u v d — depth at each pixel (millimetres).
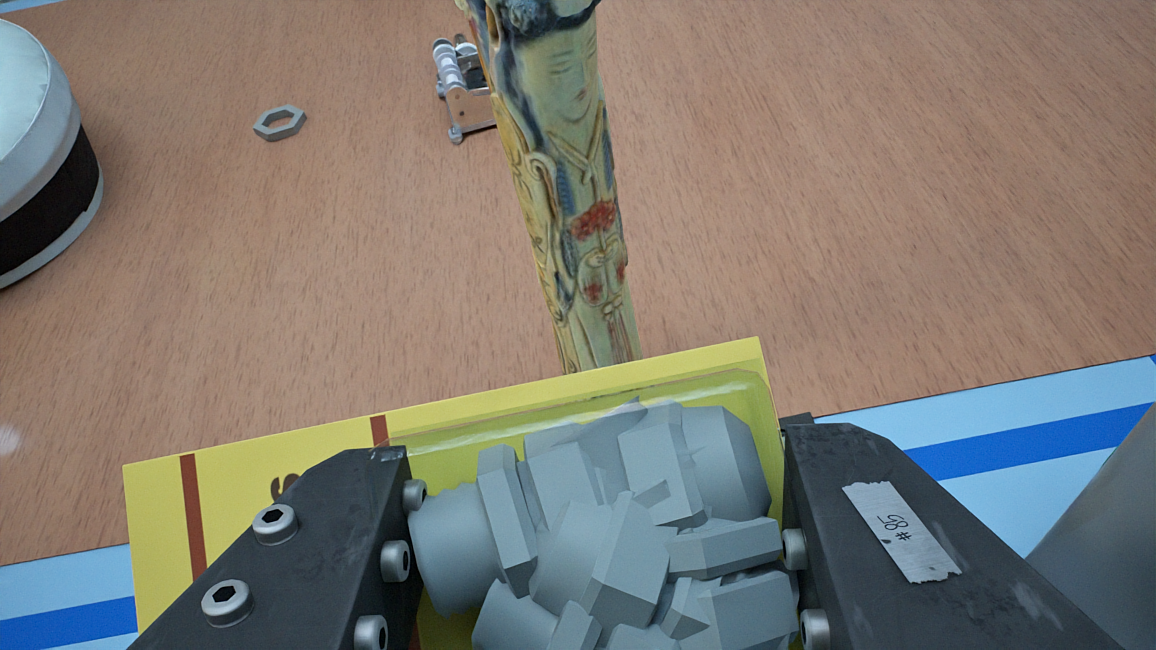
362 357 377
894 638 103
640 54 514
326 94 533
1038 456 301
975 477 300
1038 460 300
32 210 438
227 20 623
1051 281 353
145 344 402
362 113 512
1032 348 332
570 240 267
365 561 121
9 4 704
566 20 213
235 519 161
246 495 161
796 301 365
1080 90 434
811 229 393
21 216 434
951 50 473
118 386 386
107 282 437
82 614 311
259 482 161
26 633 309
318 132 505
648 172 437
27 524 341
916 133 429
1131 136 406
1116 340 329
